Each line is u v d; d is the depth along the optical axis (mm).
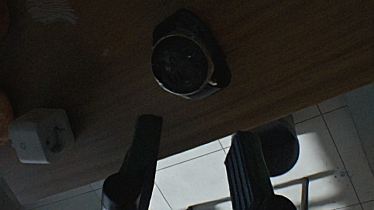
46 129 362
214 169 1428
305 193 1181
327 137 1187
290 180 1311
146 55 305
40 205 2055
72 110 367
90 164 390
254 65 271
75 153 393
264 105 281
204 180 1471
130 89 326
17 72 379
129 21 298
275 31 254
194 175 1481
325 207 1297
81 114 364
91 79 340
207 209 1531
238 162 151
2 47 374
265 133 1234
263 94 277
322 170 1243
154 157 132
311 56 251
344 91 251
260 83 275
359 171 1188
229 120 299
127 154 139
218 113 300
